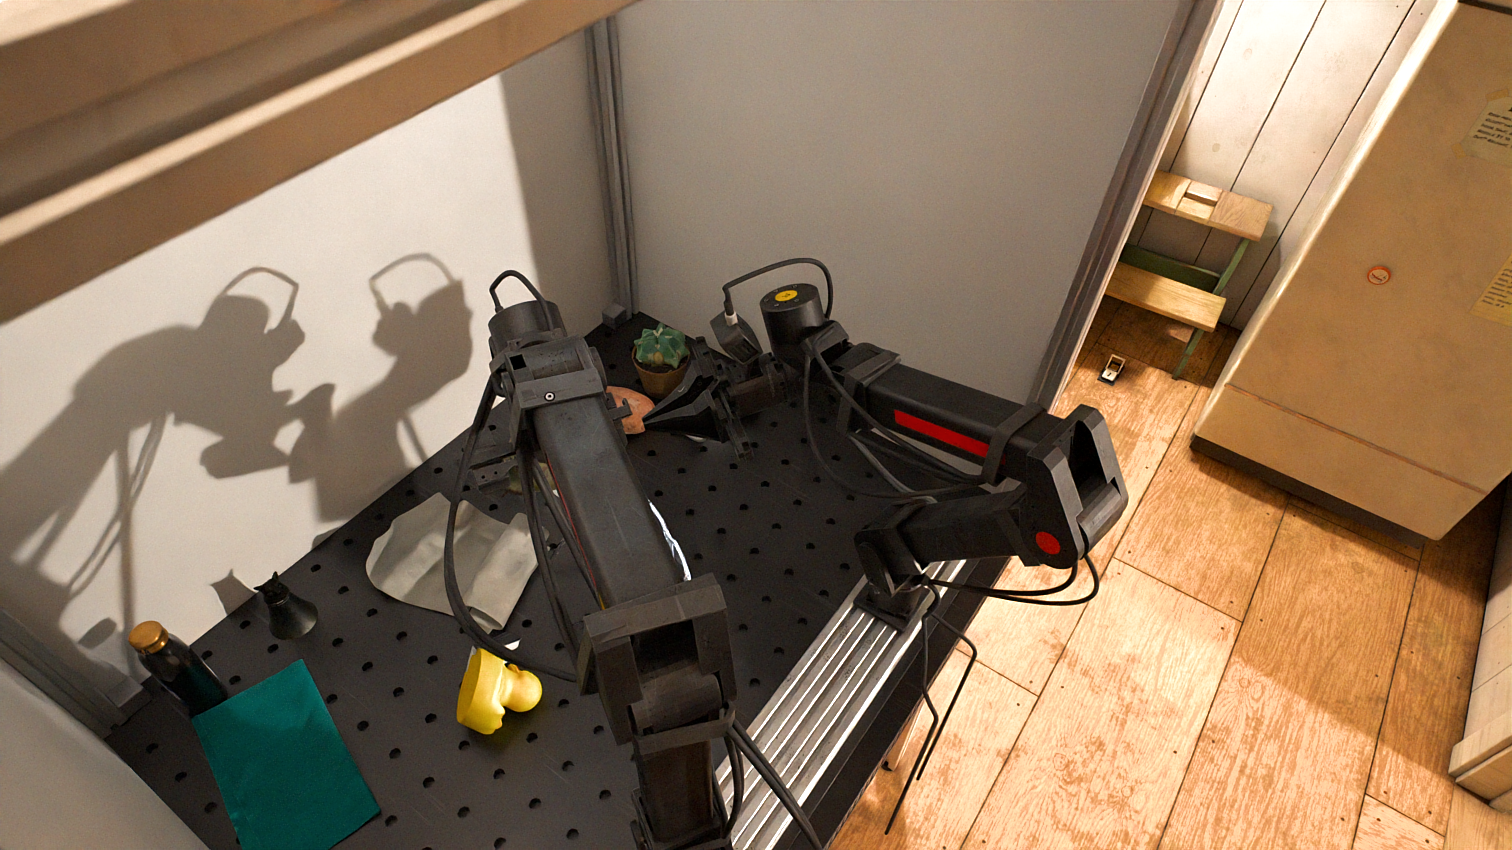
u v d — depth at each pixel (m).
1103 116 0.843
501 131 1.094
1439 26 1.588
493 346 0.837
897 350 1.188
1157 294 2.608
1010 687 2.025
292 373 1.005
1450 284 1.822
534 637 1.085
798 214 1.144
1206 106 2.510
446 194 1.068
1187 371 2.725
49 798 0.466
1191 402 2.638
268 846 0.918
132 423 0.877
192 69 0.116
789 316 0.905
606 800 0.971
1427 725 1.991
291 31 0.124
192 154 0.114
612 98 1.196
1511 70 1.562
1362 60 2.238
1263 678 2.056
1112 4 0.779
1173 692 2.027
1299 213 2.541
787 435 1.311
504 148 1.111
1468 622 2.168
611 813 0.951
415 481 1.236
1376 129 1.741
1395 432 2.075
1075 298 0.946
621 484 0.617
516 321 0.757
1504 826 1.849
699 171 1.202
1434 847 1.818
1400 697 2.034
